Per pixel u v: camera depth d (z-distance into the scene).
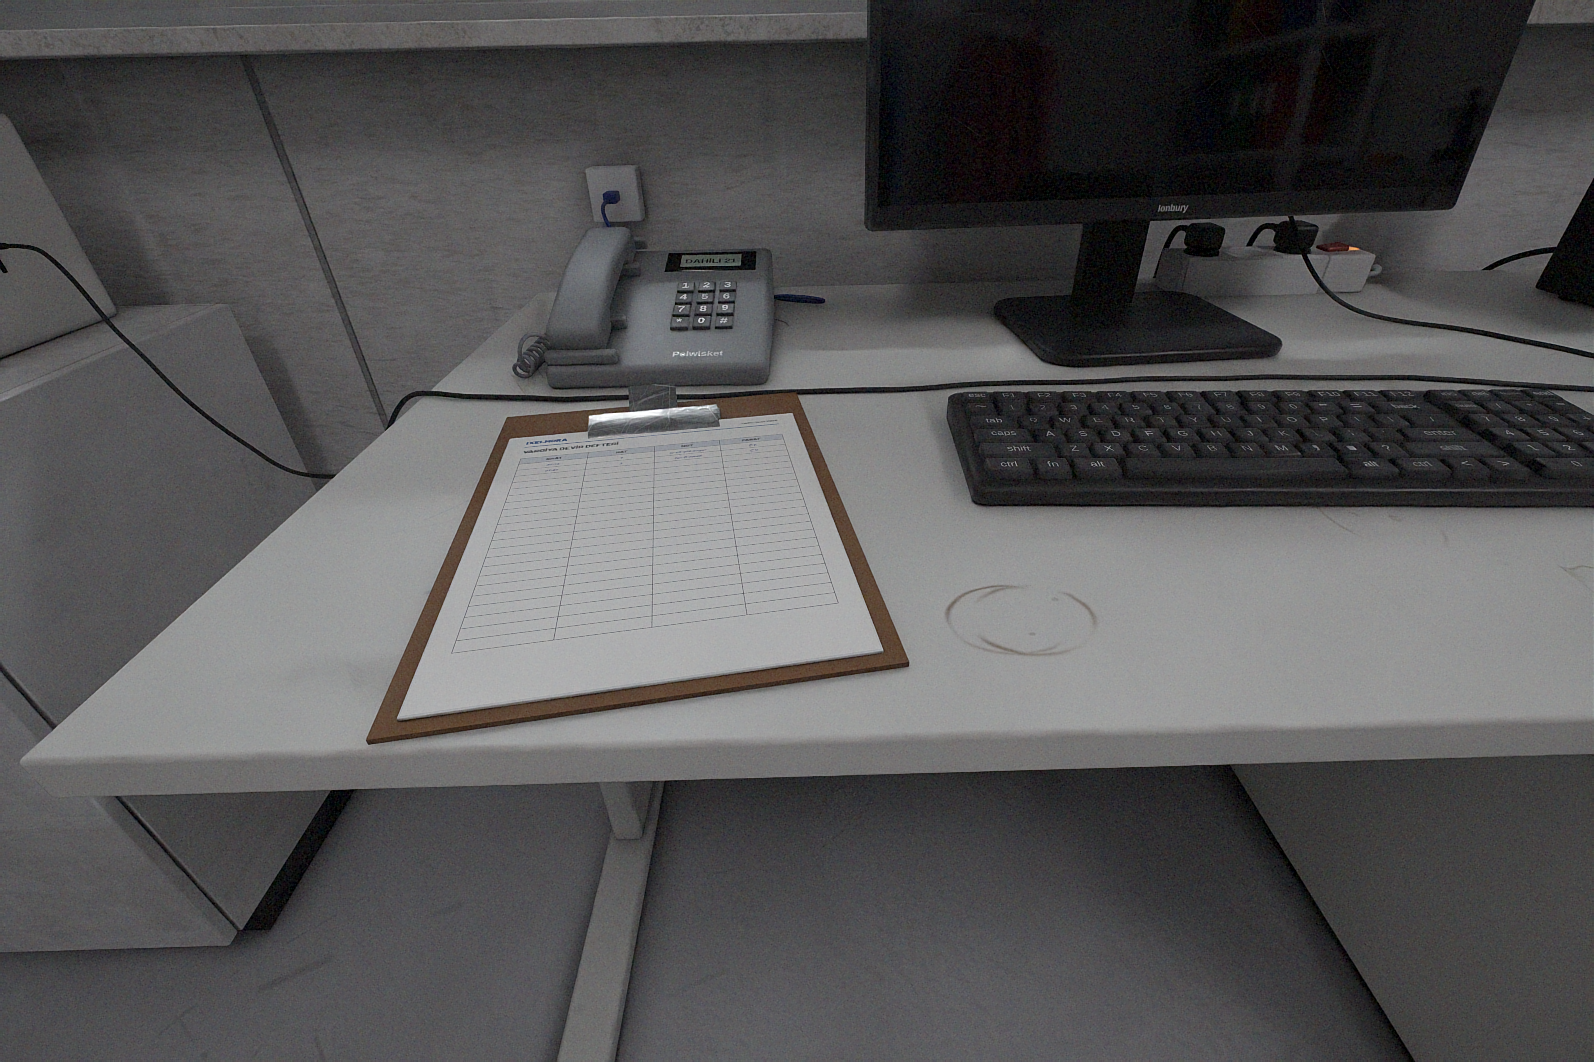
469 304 0.952
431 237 0.904
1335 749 0.294
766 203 0.890
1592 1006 0.593
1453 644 0.324
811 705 0.300
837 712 0.296
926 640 0.332
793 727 0.290
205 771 0.288
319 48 0.702
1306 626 0.336
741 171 0.869
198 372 0.839
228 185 0.866
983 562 0.383
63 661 0.678
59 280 0.779
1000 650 0.326
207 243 0.903
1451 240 0.931
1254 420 0.473
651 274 0.686
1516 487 0.414
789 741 0.286
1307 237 0.777
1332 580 0.365
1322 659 0.317
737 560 0.381
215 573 0.856
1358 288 0.797
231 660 0.330
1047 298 0.762
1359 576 0.367
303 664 0.326
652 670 0.312
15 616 0.638
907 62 0.541
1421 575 0.367
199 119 0.827
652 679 0.308
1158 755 0.294
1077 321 0.693
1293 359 0.629
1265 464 0.428
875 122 0.559
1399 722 0.287
